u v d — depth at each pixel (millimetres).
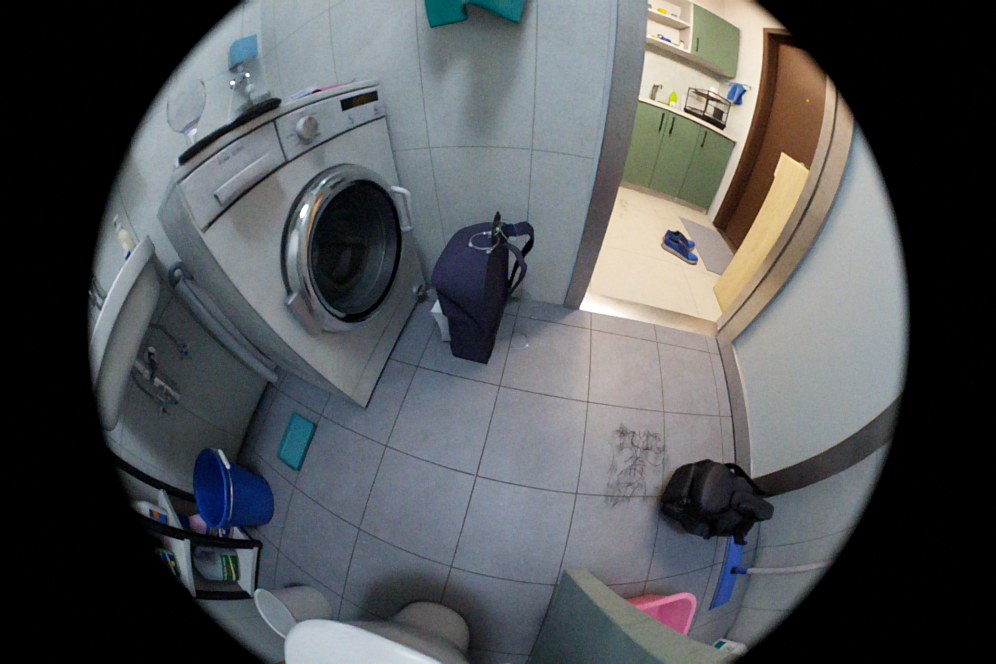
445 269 603
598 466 649
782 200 490
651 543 472
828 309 272
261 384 749
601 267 1171
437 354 890
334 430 703
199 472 301
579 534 527
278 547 391
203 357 451
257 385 726
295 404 743
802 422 318
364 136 470
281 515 477
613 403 769
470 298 618
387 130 542
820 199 229
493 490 620
